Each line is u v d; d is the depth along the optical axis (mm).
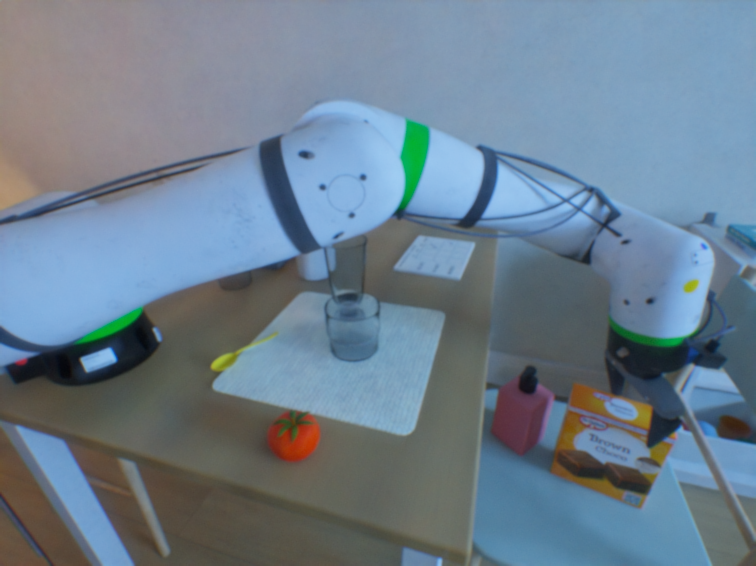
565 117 1126
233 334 664
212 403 523
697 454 1174
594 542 632
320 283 825
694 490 1183
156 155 1605
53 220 333
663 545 627
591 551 620
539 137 1168
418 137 485
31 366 541
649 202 1161
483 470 750
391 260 925
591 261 571
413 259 912
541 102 1126
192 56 1369
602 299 1333
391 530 376
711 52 973
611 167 1149
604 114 1095
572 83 1085
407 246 1000
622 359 555
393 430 477
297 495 407
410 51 1165
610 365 662
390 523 380
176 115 1494
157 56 1408
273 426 436
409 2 1111
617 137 1111
